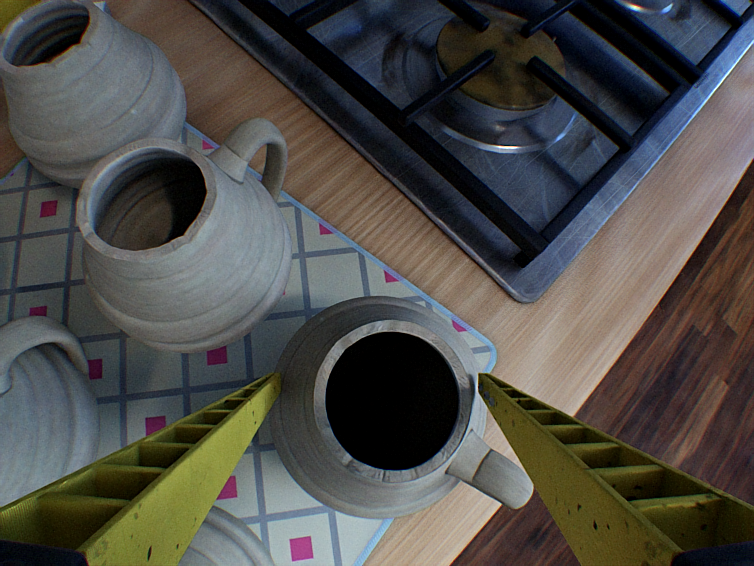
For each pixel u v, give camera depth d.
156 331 0.165
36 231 0.241
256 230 0.173
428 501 0.158
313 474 0.148
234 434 0.105
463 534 0.219
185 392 0.224
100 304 0.166
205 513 0.085
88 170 0.200
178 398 0.222
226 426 0.099
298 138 0.282
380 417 0.216
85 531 0.060
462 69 0.260
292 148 0.279
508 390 0.132
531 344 0.254
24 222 0.242
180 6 0.310
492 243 0.265
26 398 0.147
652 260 0.281
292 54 0.296
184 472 0.076
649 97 0.320
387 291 0.251
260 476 0.215
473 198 0.250
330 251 0.255
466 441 0.143
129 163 0.158
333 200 0.270
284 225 0.205
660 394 1.188
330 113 0.283
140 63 0.191
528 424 0.102
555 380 0.249
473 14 0.277
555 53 0.292
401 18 0.317
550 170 0.286
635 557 0.055
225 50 0.300
